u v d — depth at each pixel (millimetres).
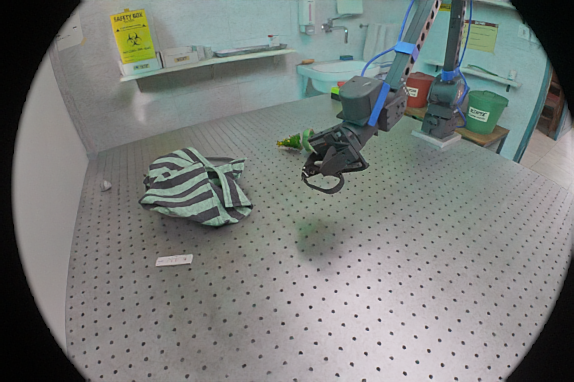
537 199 560
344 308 380
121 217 567
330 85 1508
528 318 331
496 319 341
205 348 335
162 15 1159
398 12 1849
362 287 408
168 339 344
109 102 1240
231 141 872
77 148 731
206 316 375
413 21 471
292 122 992
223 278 437
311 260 462
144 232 526
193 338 347
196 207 508
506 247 452
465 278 407
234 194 558
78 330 343
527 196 572
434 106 774
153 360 319
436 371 296
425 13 456
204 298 400
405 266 436
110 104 1248
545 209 529
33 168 421
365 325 357
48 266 372
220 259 465
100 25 1034
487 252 447
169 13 1170
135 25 1015
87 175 732
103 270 444
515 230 485
